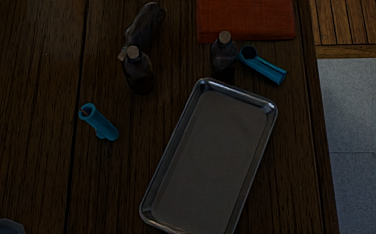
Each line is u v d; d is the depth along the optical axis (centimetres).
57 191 60.3
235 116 63.3
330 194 61.2
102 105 64.9
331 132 139.3
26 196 60.2
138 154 61.8
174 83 65.8
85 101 65.3
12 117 64.8
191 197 59.1
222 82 63.5
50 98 65.7
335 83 145.8
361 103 142.7
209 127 62.8
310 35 71.0
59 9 71.8
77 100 65.8
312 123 65.4
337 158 136.1
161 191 59.6
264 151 59.4
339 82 145.8
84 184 60.5
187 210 58.5
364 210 129.8
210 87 64.5
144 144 62.4
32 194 60.3
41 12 71.7
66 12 71.5
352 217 129.1
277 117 61.3
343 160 135.7
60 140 63.1
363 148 136.9
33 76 67.3
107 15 71.0
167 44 68.5
